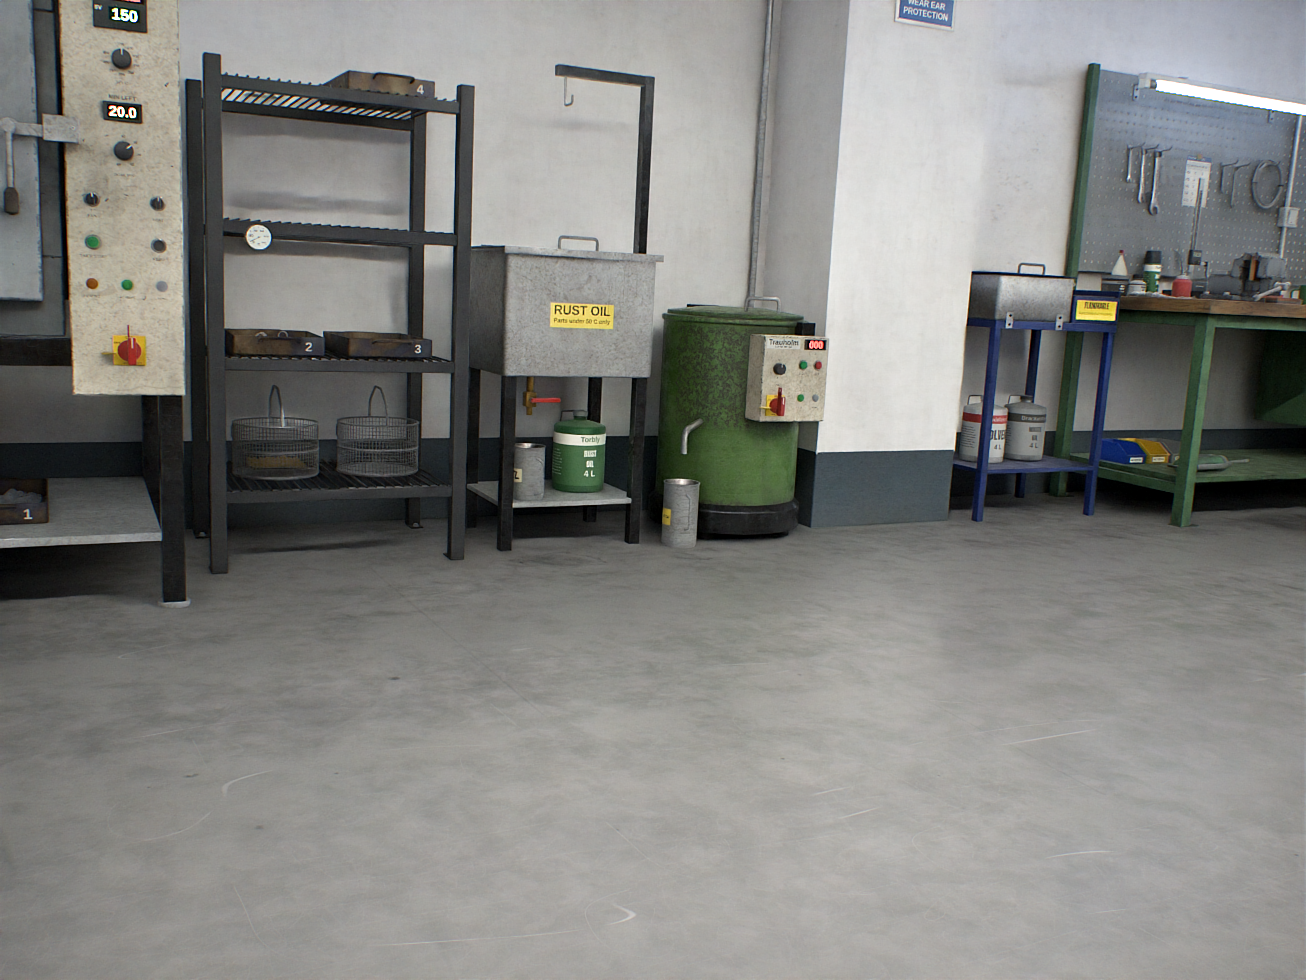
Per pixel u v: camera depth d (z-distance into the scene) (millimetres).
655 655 2584
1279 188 5297
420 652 2523
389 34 3580
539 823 1758
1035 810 1891
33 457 3359
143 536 2708
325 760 1944
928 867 1683
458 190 3177
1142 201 4991
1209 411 5467
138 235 2567
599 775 1940
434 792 1845
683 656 2587
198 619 2677
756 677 2472
